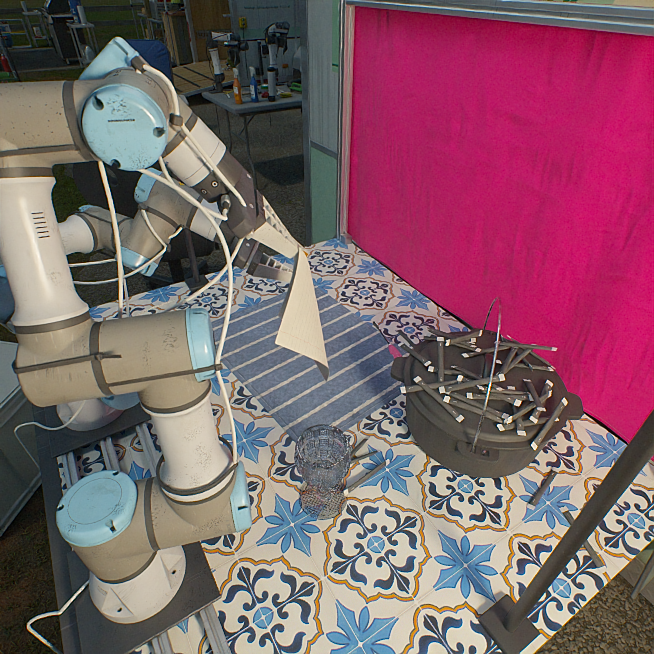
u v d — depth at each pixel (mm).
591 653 1341
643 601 1454
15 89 343
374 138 1235
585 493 788
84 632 593
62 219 3599
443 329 1148
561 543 466
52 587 1475
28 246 374
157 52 4980
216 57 3879
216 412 926
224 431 888
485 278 1062
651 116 667
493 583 671
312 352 628
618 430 885
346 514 754
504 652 595
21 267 377
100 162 415
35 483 1750
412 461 837
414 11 928
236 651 601
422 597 655
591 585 669
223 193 501
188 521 530
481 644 609
